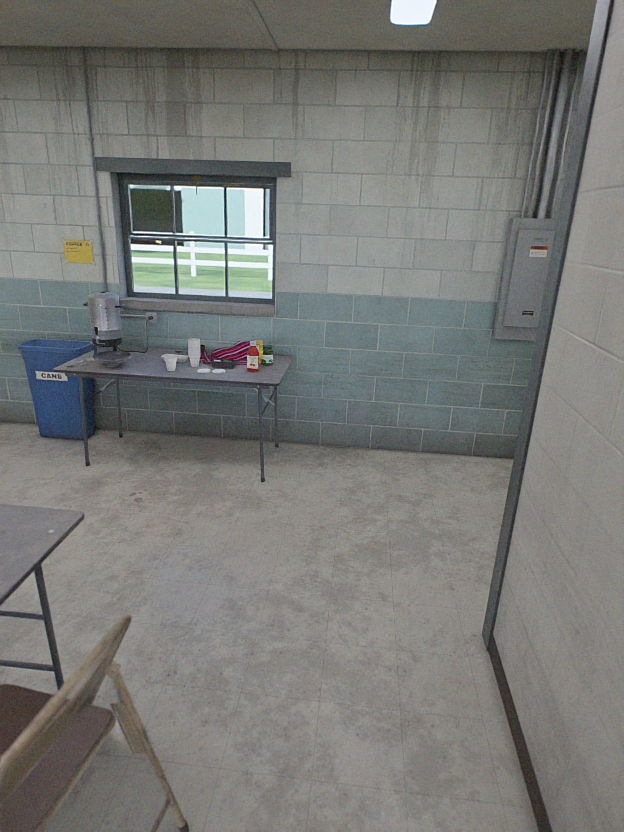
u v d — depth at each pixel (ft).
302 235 12.443
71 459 12.861
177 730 6.182
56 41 11.252
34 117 12.164
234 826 5.227
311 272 12.702
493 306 12.541
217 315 13.301
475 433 13.658
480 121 11.289
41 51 11.689
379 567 9.251
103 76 11.735
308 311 13.025
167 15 9.559
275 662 7.183
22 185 12.704
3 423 14.874
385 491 11.889
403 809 5.436
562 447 5.374
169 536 9.918
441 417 13.599
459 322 12.747
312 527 10.384
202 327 13.437
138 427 14.578
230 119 11.766
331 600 8.400
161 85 11.676
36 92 11.983
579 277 5.239
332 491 11.801
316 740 6.125
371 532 10.290
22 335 14.010
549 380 5.867
